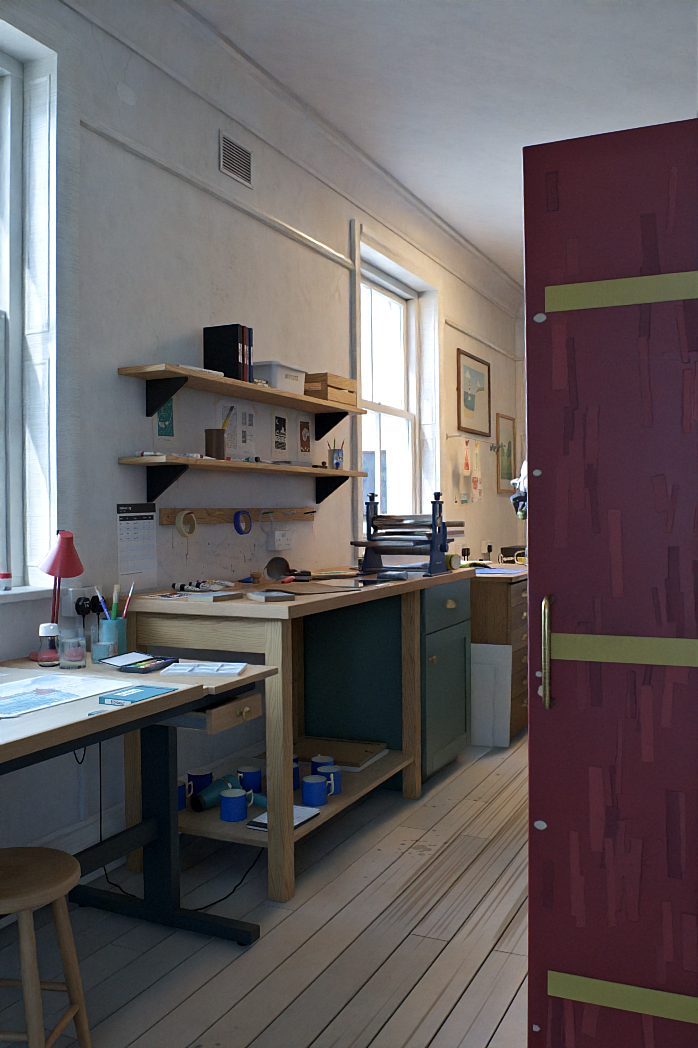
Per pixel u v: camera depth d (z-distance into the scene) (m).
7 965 2.309
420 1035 1.992
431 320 5.889
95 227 2.936
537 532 1.055
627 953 1.013
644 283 0.999
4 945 2.419
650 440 0.999
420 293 5.919
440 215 5.450
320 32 3.315
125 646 2.599
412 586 3.535
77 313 2.823
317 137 4.155
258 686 3.848
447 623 3.967
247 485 3.779
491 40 3.380
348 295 4.676
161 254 3.255
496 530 7.084
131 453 3.102
